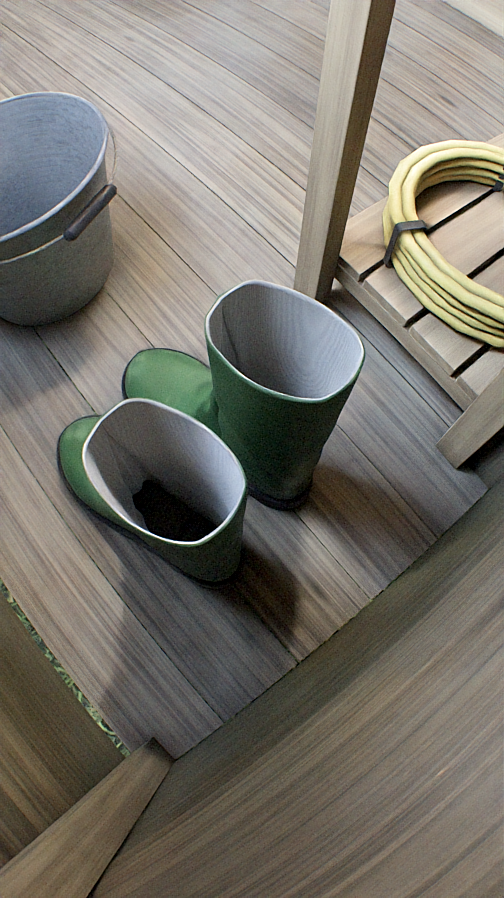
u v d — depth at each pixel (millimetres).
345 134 516
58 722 558
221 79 1012
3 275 676
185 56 1035
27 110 692
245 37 1062
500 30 325
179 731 699
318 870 144
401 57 1063
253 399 461
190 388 753
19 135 730
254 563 762
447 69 1062
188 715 706
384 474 801
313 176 611
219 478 516
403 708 226
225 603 747
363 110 495
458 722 176
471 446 730
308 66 1035
